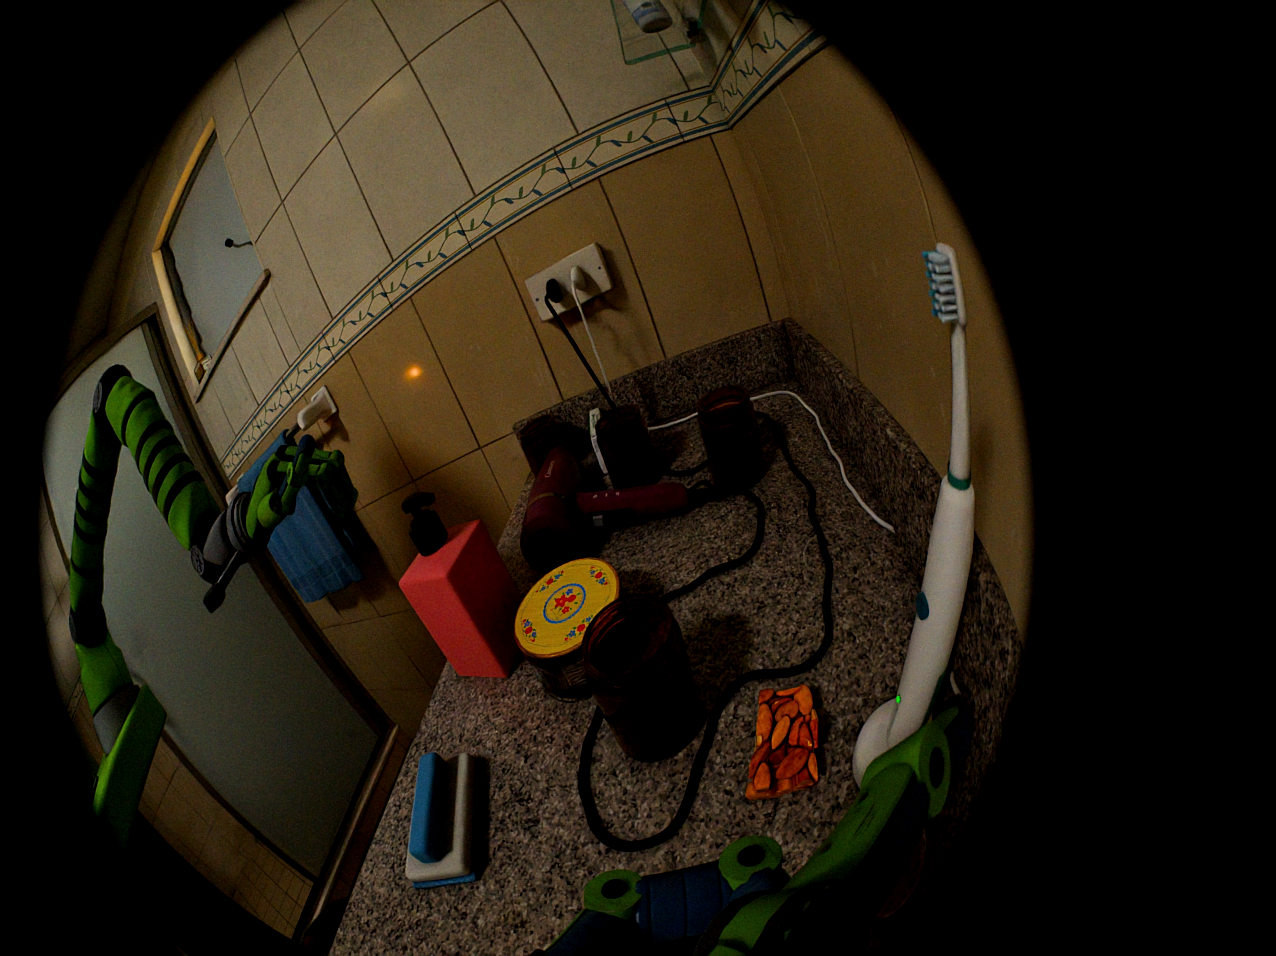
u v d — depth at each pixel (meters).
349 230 0.660
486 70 0.458
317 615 1.388
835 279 0.311
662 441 0.643
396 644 1.309
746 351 0.590
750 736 0.254
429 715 0.443
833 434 0.430
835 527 0.336
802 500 0.388
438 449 0.876
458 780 0.327
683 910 0.063
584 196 0.554
